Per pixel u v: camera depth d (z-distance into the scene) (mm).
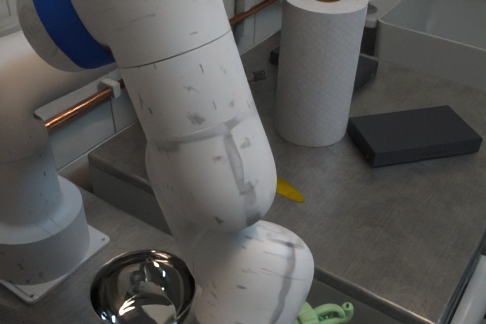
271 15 1334
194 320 431
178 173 366
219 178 360
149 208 854
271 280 401
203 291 432
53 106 861
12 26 706
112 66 598
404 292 675
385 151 855
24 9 382
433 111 952
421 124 919
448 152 893
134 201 868
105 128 982
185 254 466
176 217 451
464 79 1545
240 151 362
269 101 1019
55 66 406
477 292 917
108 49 398
